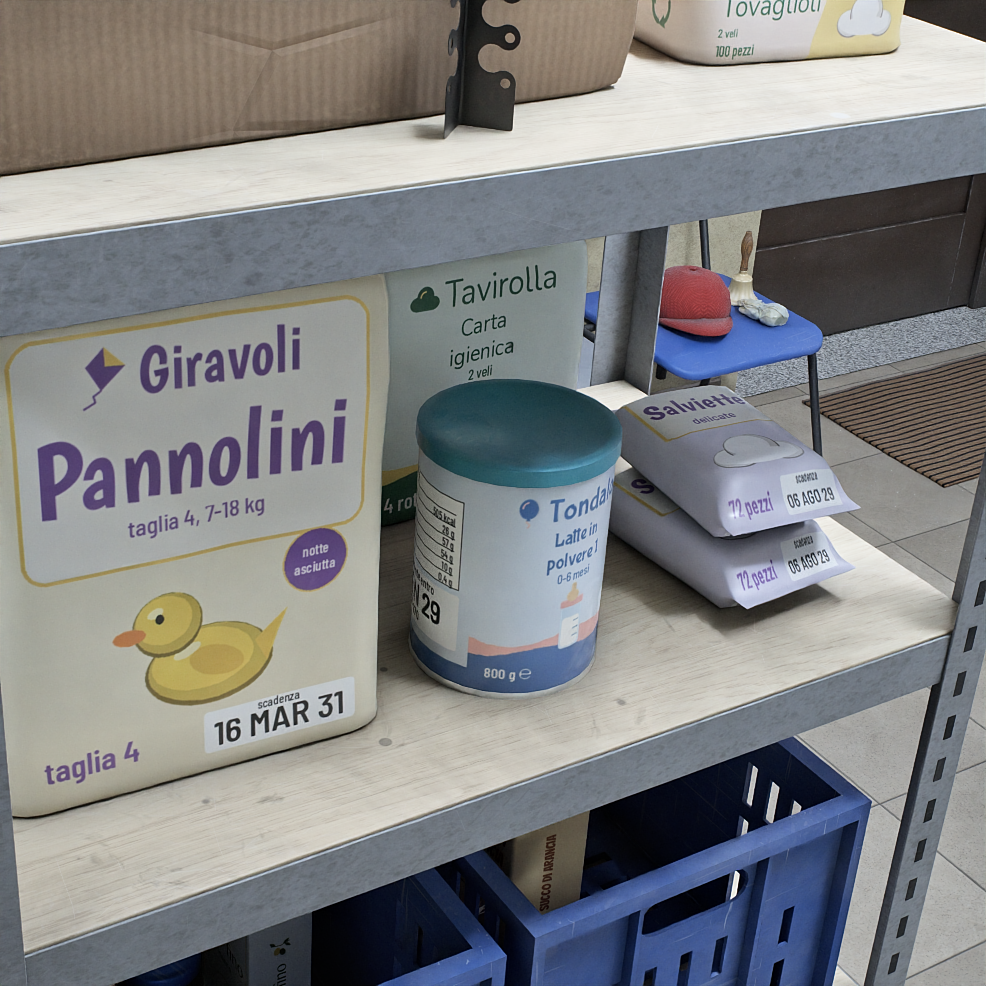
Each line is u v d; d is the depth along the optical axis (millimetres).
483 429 1057
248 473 929
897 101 967
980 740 3186
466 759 1036
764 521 1156
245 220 754
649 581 1228
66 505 882
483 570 1050
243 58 809
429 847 1002
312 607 990
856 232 4674
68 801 967
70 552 895
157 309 750
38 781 952
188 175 783
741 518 1152
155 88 789
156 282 744
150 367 869
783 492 1170
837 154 930
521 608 1060
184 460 904
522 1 884
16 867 843
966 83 1010
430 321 1207
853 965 2654
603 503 1060
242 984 1259
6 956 864
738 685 1122
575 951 1186
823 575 1201
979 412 4419
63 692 933
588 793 1058
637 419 1236
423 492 1065
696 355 3537
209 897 925
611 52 934
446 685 1100
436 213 807
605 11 919
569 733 1065
